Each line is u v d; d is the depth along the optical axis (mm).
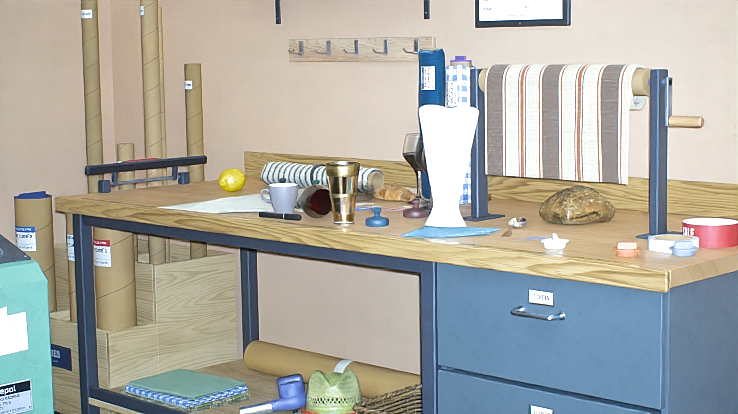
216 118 4899
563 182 3796
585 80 3202
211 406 4120
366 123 4369
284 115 4641
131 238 4575
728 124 3458
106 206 4021
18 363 2489
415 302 4294
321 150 4529
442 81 3918
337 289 4540
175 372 4356
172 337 4687
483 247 3034
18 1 5000
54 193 5174
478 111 3366
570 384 2908
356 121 4400
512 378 3020
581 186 3433
